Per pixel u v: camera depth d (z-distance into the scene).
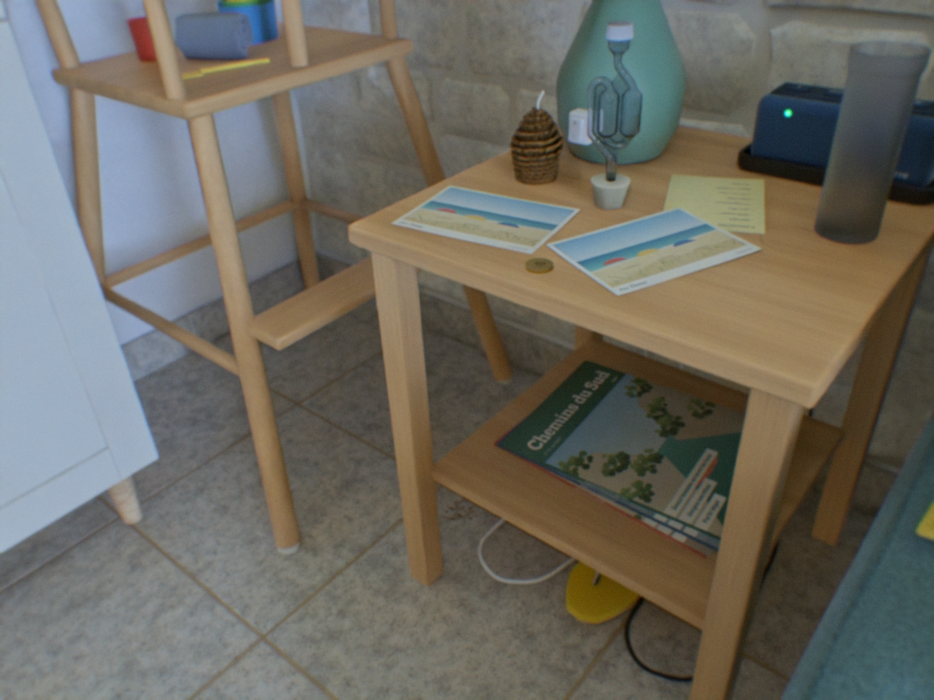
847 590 0.469
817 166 0.759
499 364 1.333
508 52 1.128
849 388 1.019
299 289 1.657
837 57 0.850
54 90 1.162
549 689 0.867
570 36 1.060
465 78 1.211
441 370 1.402
